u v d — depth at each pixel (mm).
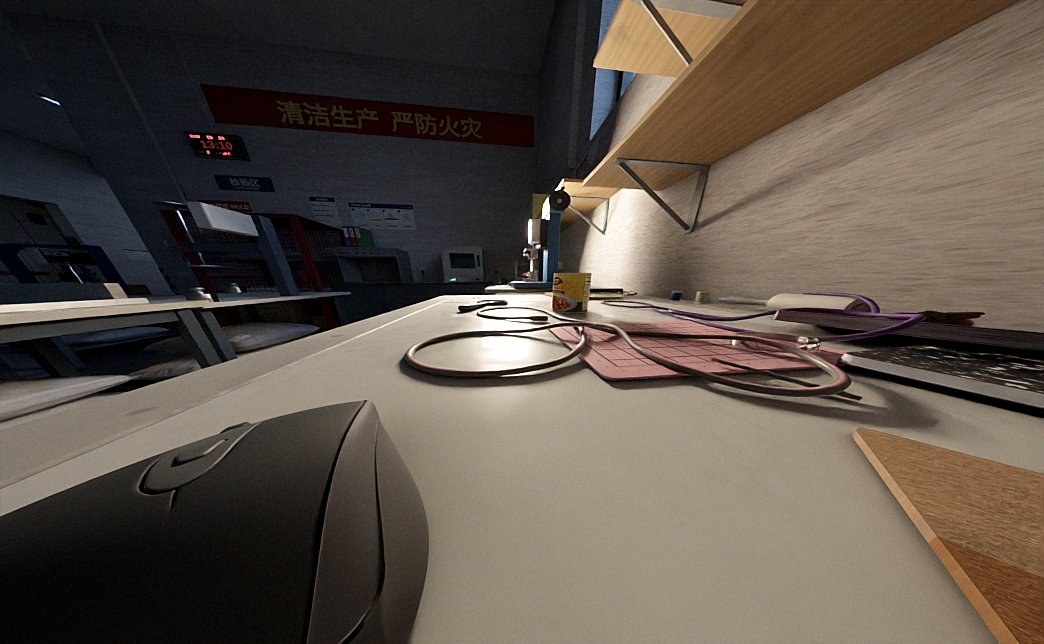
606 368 153
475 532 56
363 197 2789
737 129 485
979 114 287
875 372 154
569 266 1857
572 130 1545
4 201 5995
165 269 2806
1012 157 270
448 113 2590
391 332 272
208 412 108
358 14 1978
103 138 2316
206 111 2334
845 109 393
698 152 573
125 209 2545
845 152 396
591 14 1281
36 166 3778
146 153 2398
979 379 117
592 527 58
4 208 5990
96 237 4318
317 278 2421
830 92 389
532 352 197
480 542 54
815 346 179
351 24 2055
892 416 104
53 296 690
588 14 1316
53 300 694
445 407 112
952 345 181
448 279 2823
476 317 381
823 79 364
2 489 68
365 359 179
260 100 2356
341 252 2582
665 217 811
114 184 2456
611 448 85
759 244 530
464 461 79
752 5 267
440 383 138
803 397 121
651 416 104
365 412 64
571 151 1591
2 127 3444
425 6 1920
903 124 339
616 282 1156
